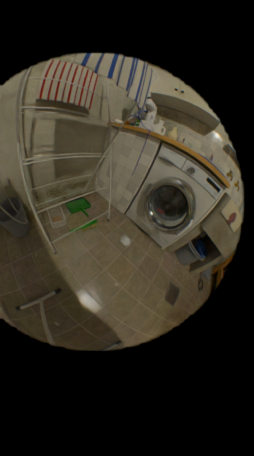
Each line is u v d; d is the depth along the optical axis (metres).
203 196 0.351
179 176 0.471
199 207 0.391
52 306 0.283
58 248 0.608
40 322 0.157
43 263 0.490
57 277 0.446
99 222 0.883
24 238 0.577
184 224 0.405
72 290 0.402
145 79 0.122
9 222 0.414
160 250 0.721
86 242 0.700
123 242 0.755
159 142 0.487
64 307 0.298
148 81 0.129
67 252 0.602
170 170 0.512
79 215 0.899
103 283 0.471
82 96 0.355
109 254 0.652
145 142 0.528
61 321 0.211
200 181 0.346
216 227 0.267
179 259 0.612
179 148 0.390
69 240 0.681
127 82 0.124
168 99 0.352
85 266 0.550
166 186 0.530
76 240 0.695
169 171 0.520
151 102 0.338
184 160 0.398
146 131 0.499
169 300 0.307
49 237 0.655
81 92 0.330
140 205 0.828
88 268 0.542
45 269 0.463
